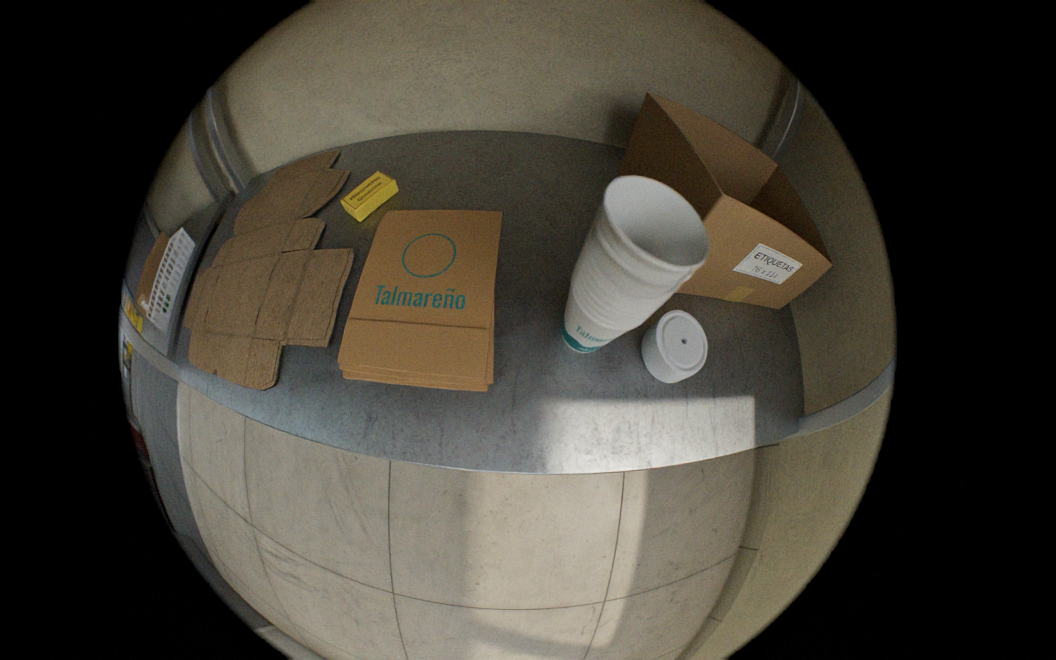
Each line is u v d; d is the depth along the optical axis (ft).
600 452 1.026
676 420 1.068
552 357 1.143
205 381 0.995
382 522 1.510
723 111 1.116
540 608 1.320
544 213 1.385
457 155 1.536
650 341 1.088
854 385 0.569
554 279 1.258
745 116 1.025
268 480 1.491
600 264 0.628
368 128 1.671
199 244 1.390
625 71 1.138
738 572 1.128
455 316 1.129
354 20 0.550
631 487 1.647
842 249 0.662
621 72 1.156
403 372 1.064
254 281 1.194
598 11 0.654
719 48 0.480
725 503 1.557
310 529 1.409
